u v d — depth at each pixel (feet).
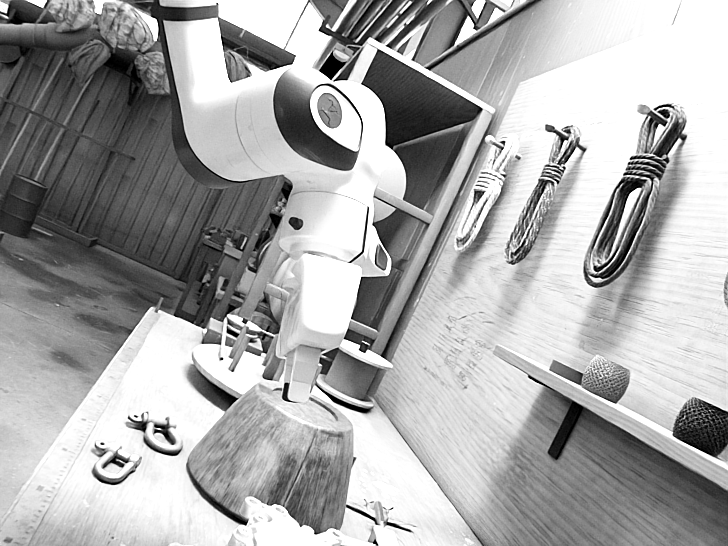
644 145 3.013
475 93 7.038
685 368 2.405
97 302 15.275
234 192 24.951
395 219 7.976
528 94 5.311
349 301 1.469
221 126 1.625
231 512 2.269
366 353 5.141
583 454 2.771
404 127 8.168
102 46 18.454
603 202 3.513
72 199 23.541
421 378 4.910
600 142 3.816
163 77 19.789
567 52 5.033
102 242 23.764
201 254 15.892
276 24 24.448
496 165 4.784
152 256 24.568
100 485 2.050
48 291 14.034
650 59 3.613
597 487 2.586
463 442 3.859
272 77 1.540
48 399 8.599
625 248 2.862
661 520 2.177
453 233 5.627
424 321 5.376
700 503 2.046
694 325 2.455
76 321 12.894
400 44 13.265
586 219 3.616
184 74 1.699
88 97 23.134
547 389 3.272
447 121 6.953
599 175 3.673
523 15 6.565
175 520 2.069
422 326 5.369
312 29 24.799
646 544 2.189
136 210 24.089
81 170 23.467
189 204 24.612
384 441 4.390
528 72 5.711
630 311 2.894
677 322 2.559
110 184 23.803
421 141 8.447
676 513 2.126
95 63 18.339
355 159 1.699
